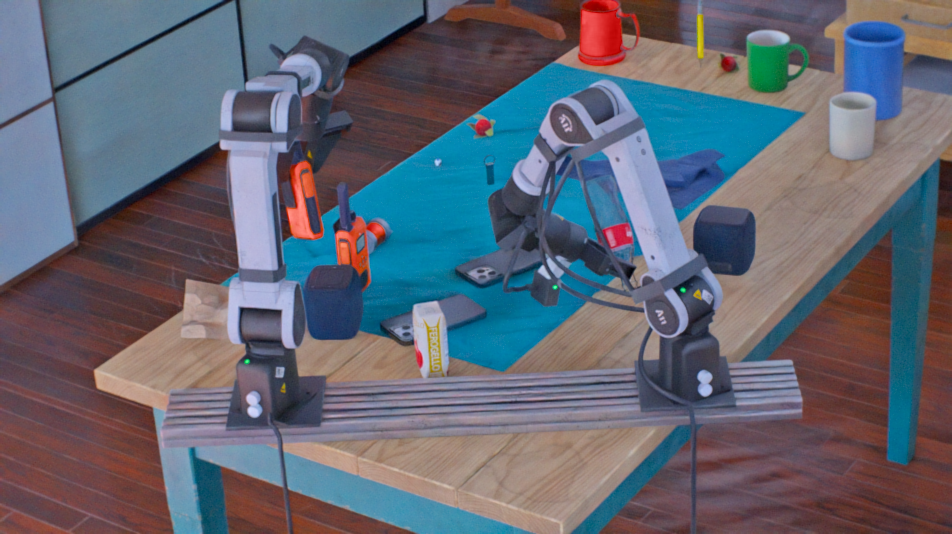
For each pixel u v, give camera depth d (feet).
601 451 8.816
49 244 16.039
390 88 18.943
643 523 12.530
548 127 8.927
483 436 8.978
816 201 10.863
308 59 9.115
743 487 12.812
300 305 8.893
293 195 9.928
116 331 15.078
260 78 8.804
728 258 10.096
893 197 10.980
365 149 17.747
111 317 15.275
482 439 8.956
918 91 12.112
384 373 9.509
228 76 17.691
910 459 12.958
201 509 10.024
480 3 20.830
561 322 9.842
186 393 9.255
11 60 15.229
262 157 8.529
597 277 10.230
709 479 12.917
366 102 18.679
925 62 16.871
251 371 8.860
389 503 9.241
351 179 17.216
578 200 10.959
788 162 11.316
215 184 17.282
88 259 16.159
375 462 8.840
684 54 12.812
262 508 12.903
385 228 10.626
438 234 10.747
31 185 15.717
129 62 16.544
